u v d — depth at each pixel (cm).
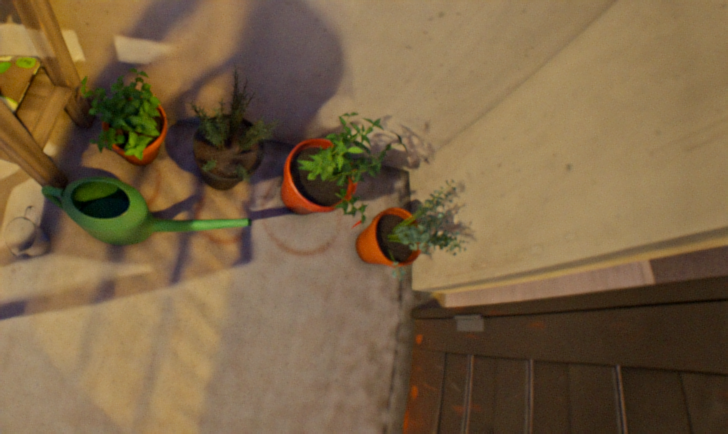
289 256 88.8
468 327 54.6
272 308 81.7
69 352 75.4
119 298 83.3
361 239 85.2
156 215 95.2
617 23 30.1
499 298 76.8
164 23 74.0
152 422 66.8
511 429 33.3
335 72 72.9
